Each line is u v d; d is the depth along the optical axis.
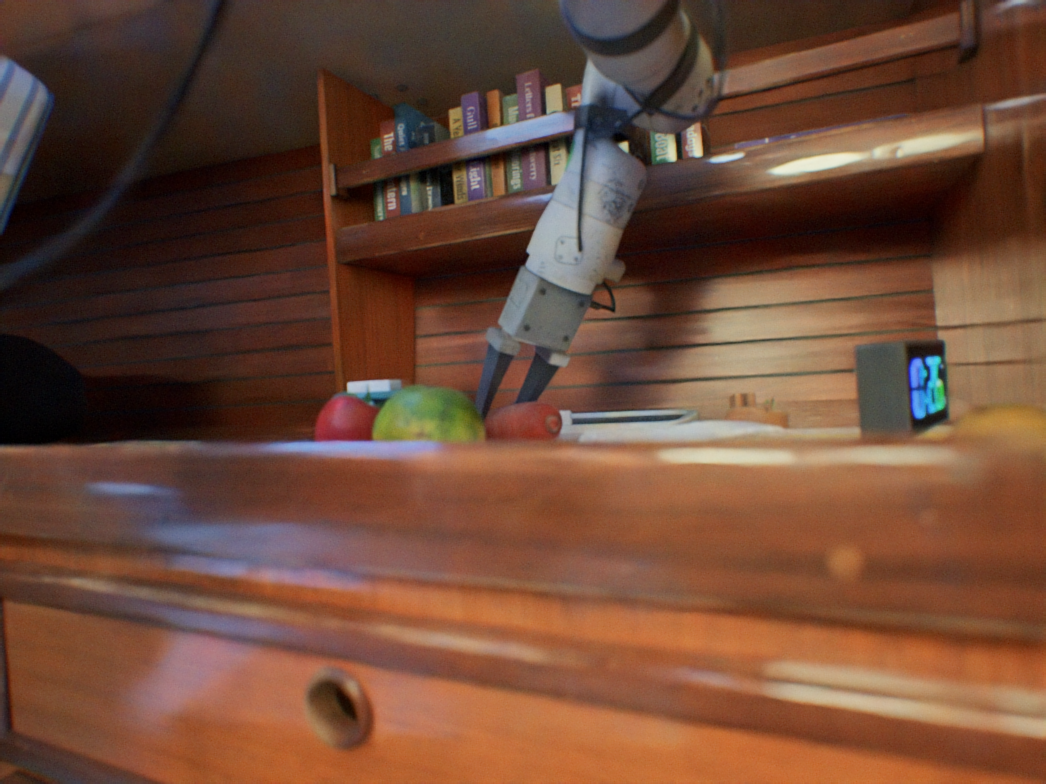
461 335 1.091
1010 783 0.203
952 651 0.220
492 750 0.286
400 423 0.417
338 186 0.940
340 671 0.319
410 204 0.914
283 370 1.208
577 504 0.259
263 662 0.347
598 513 0.255
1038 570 0.194
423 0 0.797
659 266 0.992
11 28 0.153
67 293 1.388
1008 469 0.197
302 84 0.998
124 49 0.857
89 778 0.411
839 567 0.218
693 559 0.239
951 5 0.678
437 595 0.311
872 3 0.873
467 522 0.281
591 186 0.517
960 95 0.666
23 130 0.584
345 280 0.955
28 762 0.443
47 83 0.933
